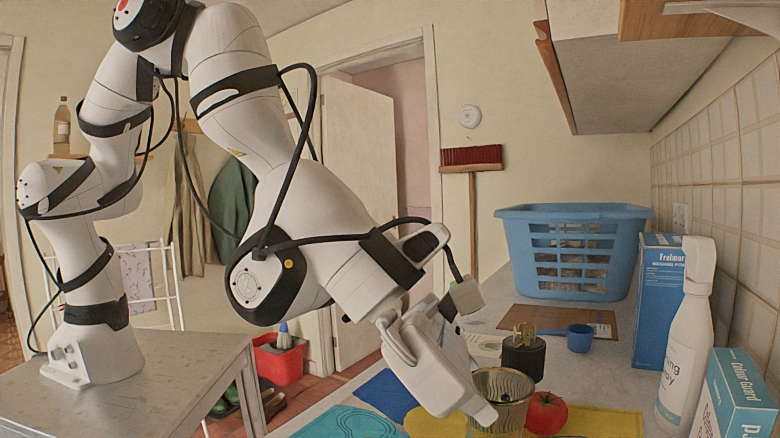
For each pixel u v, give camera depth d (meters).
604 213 0.729
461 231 1.644
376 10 1.787
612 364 0.494
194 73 0.358
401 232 3.098
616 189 1.261
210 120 0.366
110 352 0.481
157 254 1.753
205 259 1.932
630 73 0.547
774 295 0.281
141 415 0.397
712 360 0.232
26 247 1.152
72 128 1.327
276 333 2.389
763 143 0.310
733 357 0.215
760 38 0.278
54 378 0.439
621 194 1.251
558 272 0.831
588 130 1.166
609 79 0.594
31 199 0.373
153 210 1.734
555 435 0.350
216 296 2.082
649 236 0.542
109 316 0.487
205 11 0.369
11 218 1.084
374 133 2.596
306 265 0.325
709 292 0.294
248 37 0.373
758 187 0.334
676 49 0.413
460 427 0.391
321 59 2.005
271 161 0.438
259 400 0.741
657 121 0.935
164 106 1.758
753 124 0.333
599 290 0.785
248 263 0.326
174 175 1.742
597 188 1.302
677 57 0.441
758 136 0.322
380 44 1.777
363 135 2.487
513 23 1.412
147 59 0.407
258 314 0.327
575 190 1.352
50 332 1.223
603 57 0.489
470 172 1.551
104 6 1.368
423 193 2.953
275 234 0.327
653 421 0.332
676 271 0.425
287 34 2.172
